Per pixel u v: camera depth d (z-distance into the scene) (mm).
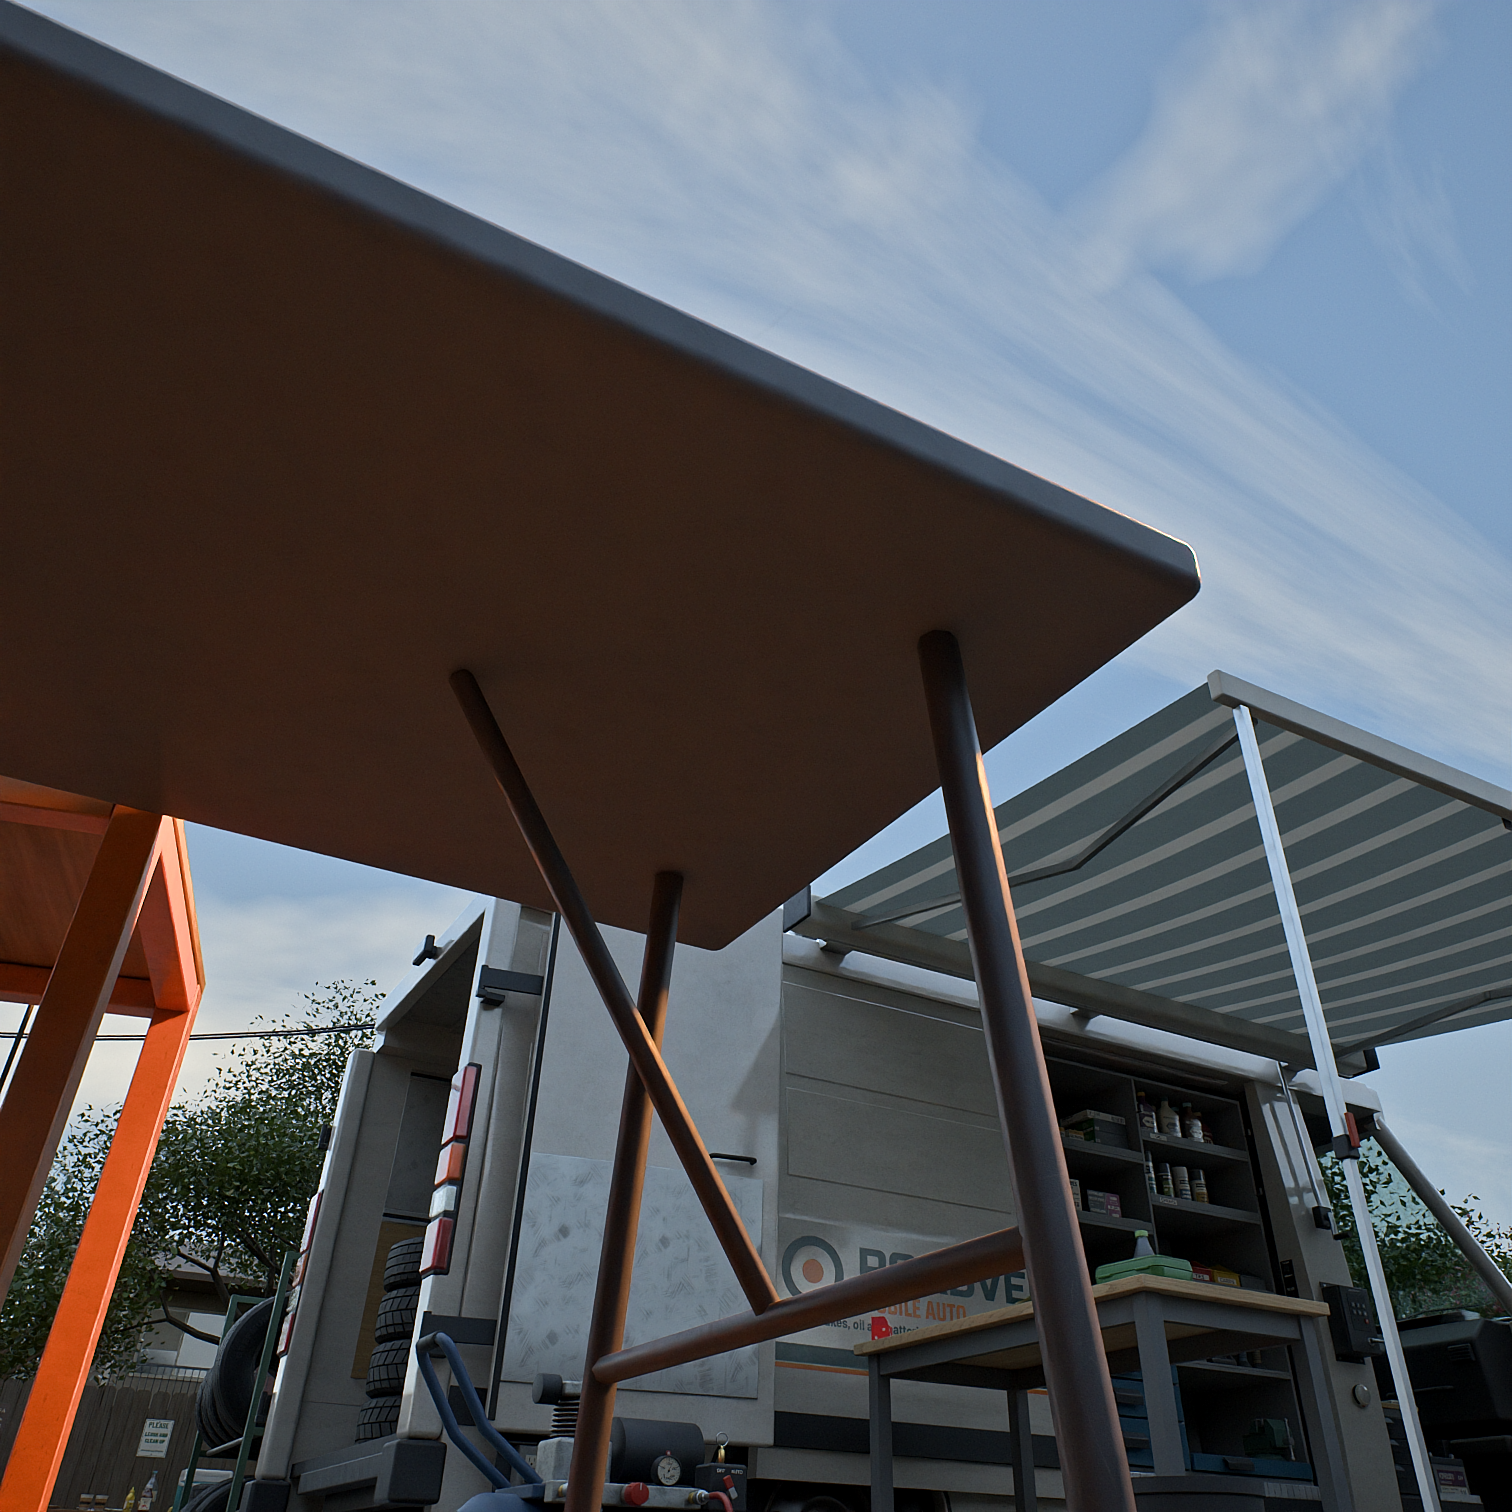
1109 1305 3090
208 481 704
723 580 765
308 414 663
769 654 823
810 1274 4225
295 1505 4814
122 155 546
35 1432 1108
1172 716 3545
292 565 760
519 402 654
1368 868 4259
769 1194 4082
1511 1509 5493
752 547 741
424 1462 3466
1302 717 3436
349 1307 5236
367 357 632
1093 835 4173
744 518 721
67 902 1205
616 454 683
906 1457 4080
